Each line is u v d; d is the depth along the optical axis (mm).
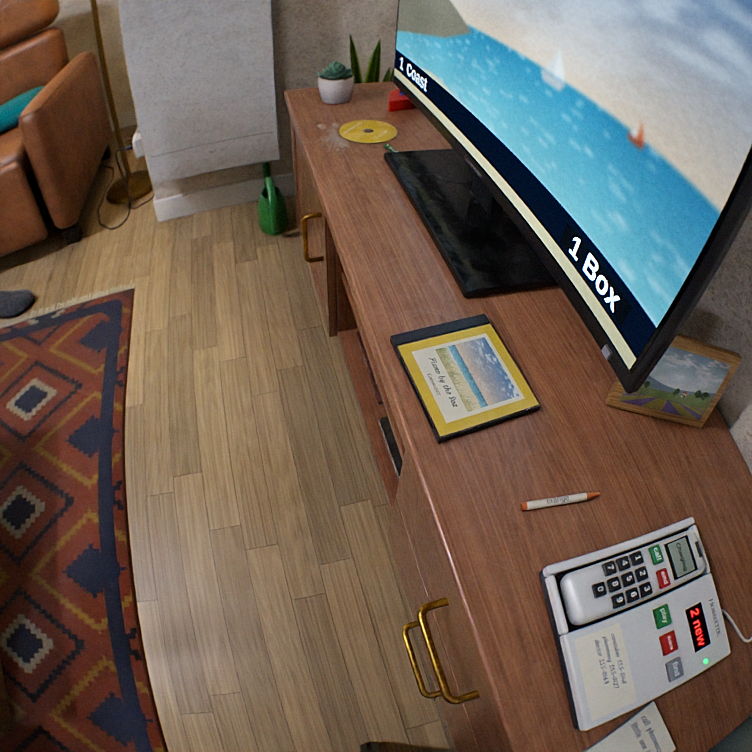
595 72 353
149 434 1061
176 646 786
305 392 1151
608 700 314
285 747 685
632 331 420
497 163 596
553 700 343
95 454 1013
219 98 1177
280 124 1399
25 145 1084
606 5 294
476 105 600
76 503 935
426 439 501
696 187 291
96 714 659
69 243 1475
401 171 775
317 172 793
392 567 918
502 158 579
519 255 657
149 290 1337
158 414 1094
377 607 868
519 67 469
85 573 843
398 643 826
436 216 700
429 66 705
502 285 619
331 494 1005
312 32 1155
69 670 705
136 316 1275
